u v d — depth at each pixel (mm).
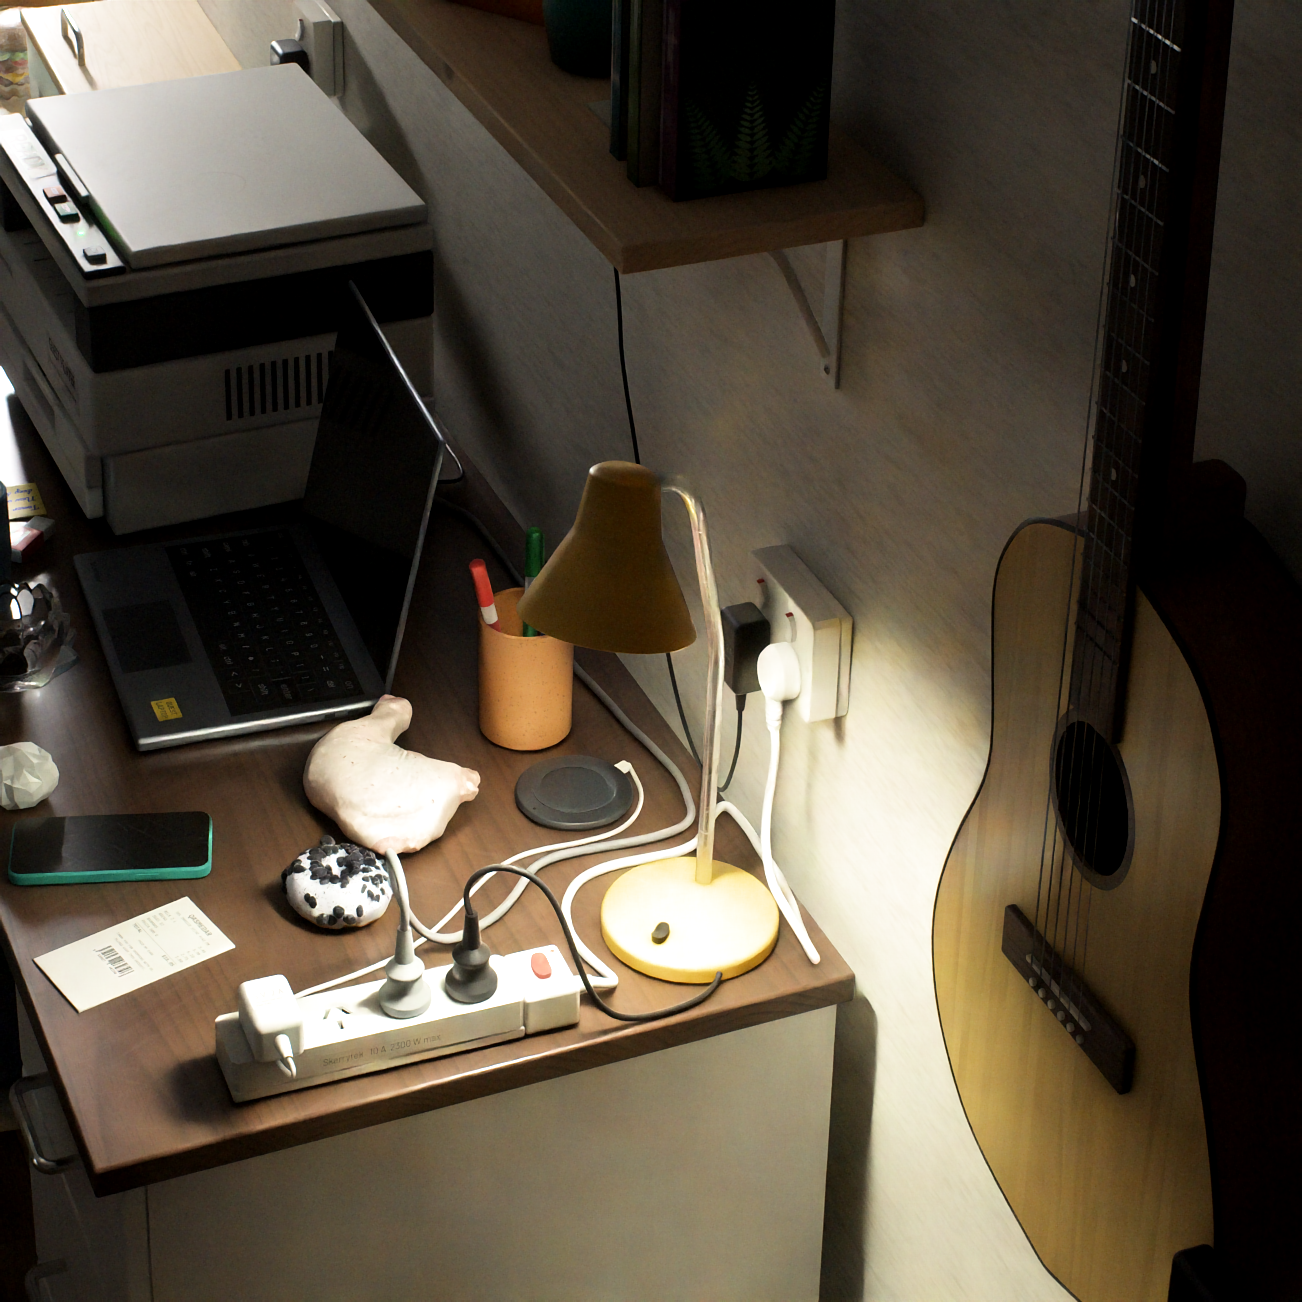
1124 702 1667
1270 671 1607
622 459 2596
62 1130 2273
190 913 2289
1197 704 1596
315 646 2590
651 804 2430
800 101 1997
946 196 1980
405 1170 2167
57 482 2851
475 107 2148
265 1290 2160
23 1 3700
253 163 2828
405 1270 2205
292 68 3034
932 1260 2251
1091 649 1679
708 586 2171
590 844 2369
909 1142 2258
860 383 2141
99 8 3460
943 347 2016
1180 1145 1684
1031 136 1865
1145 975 1691
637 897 2285
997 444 1966
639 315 2510
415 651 2616
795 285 2134
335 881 2269
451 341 2981
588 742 2503
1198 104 1523
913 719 2143
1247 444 1694
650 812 2421
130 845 2345
